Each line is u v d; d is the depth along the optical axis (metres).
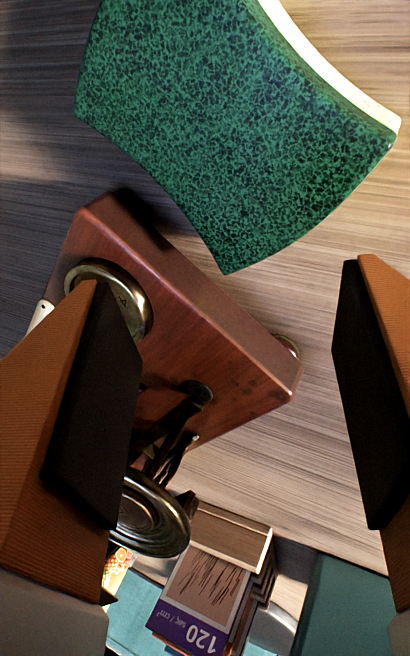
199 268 0.188
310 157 0.110
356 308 0.054
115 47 0.115
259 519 0.318
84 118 0.135
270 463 0.262
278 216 0.125
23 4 0.148
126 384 0.070
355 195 0.137
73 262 0.182
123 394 0.068
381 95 0.116
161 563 0.523
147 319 0.176
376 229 0.141
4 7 0.152
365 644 0.253
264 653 0.684
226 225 0.136
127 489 0.146
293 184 0.117
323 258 0.157
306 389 0.205
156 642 0.672
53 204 0.206
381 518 0.051
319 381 0.198
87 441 0.053
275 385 0.171
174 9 0.102
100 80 0.124
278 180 0.118
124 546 0.165
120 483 0.064
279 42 0.099
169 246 0.174
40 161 0.192
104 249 0.168
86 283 0.064
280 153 0.113
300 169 0.113
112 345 0.065
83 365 0.054
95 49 0.118
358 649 0.252
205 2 0.098
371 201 0.136
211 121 0.116
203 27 0.102
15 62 0.165
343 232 0.147
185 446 0.223
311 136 0.107
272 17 0.103
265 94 0.105
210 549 0.312
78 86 0.128
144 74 0.116
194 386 0.196
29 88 0.170
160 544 0.156
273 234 0.130
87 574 0.054
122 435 0.066
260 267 0.173
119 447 0.064
